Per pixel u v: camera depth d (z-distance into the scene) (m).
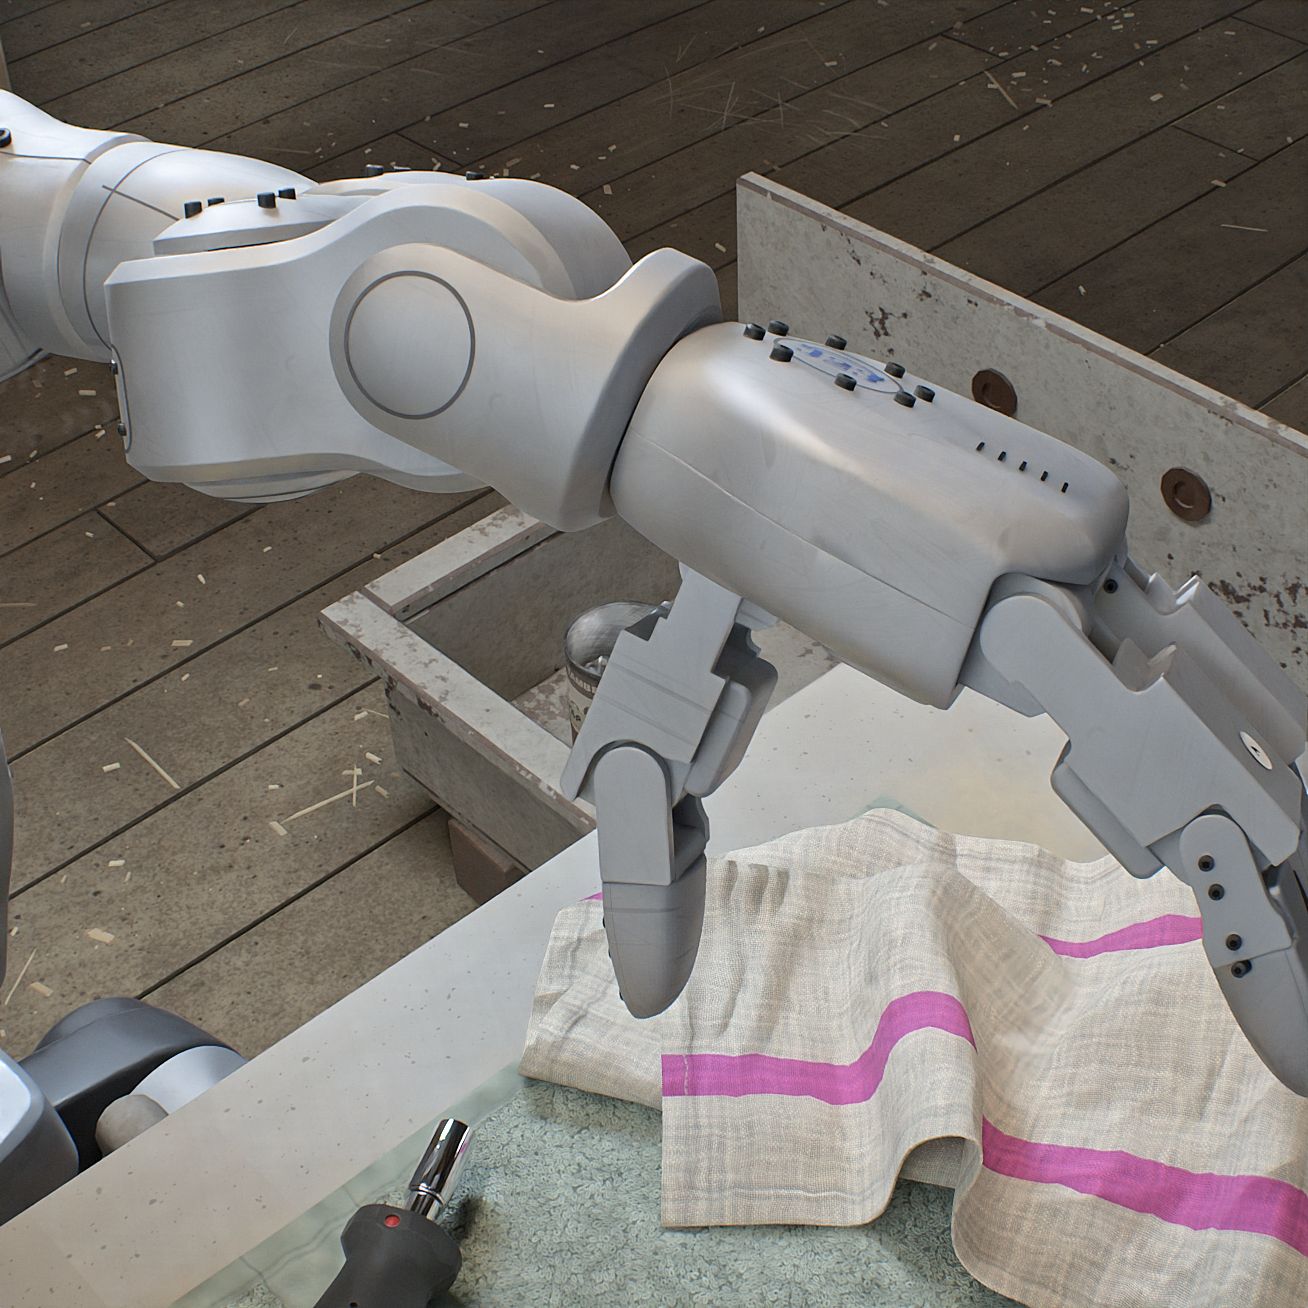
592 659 1.872
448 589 1.813
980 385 1.772
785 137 3.001
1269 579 1.633
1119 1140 0.579
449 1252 0.548
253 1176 0.601
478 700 1.684
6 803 0.692
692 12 3.353
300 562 2.276
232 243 0.388
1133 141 2.977
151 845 1.954
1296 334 2.572
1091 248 2.741
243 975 1.830
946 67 3.171
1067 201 2.840
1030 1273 0.552
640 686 0.387
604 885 0.399
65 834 1.968
